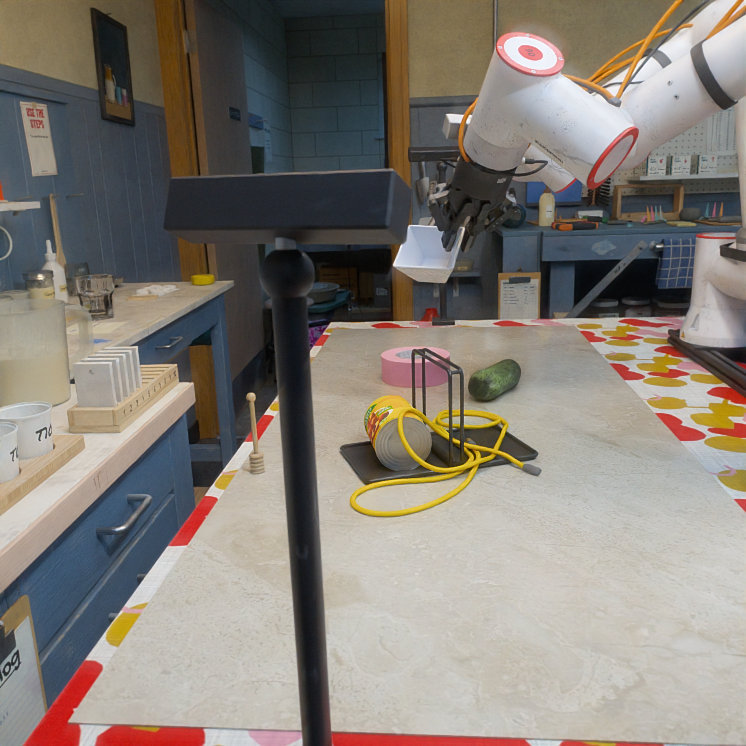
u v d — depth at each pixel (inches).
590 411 46.34
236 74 153.17
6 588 27.66
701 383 51.80
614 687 21.54
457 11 118.49
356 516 33.00
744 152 49.06
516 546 29.87
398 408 38.39
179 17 122.79
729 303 55.69
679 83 31.98
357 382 54.72
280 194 13.49
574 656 22.98
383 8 224.98
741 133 48.87
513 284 106.38
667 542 29.79
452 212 40.15
